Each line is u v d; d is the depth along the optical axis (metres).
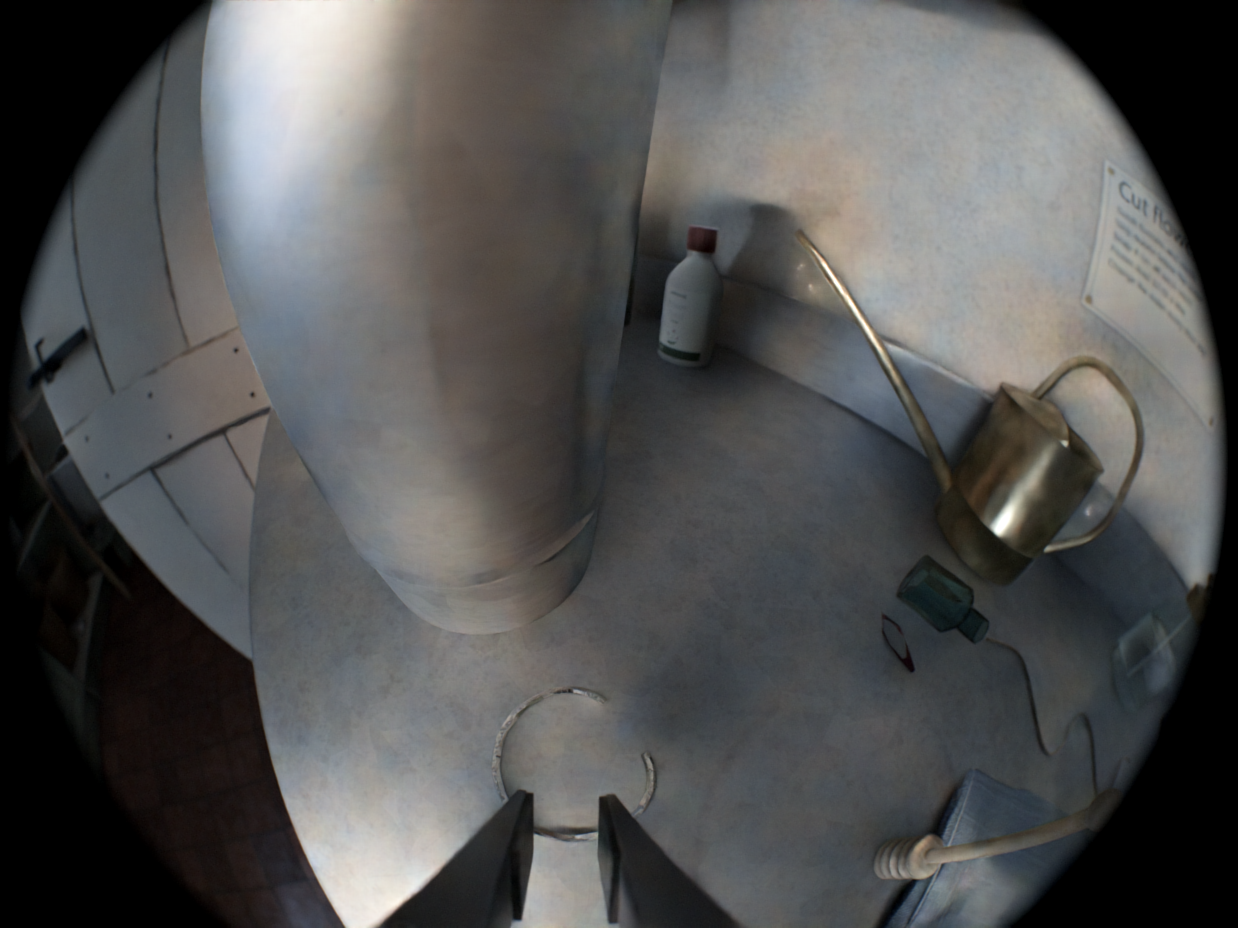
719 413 0.320
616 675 0.141
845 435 0.310
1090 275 0.094
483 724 0.117
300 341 0.054
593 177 0.062
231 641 0.449
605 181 0.065
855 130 0.218
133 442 0.206
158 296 0.183
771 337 0.398
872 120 0.198
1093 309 0.103
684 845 0.082
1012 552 0.149
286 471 0.219
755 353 0.424
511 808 0.056
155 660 0.469
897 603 0.166
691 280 0.336
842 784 0.094
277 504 0.192
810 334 0.357
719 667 0.145
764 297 0.383
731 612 0.168
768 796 0.096
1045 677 0.097
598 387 0.108
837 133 0.234
